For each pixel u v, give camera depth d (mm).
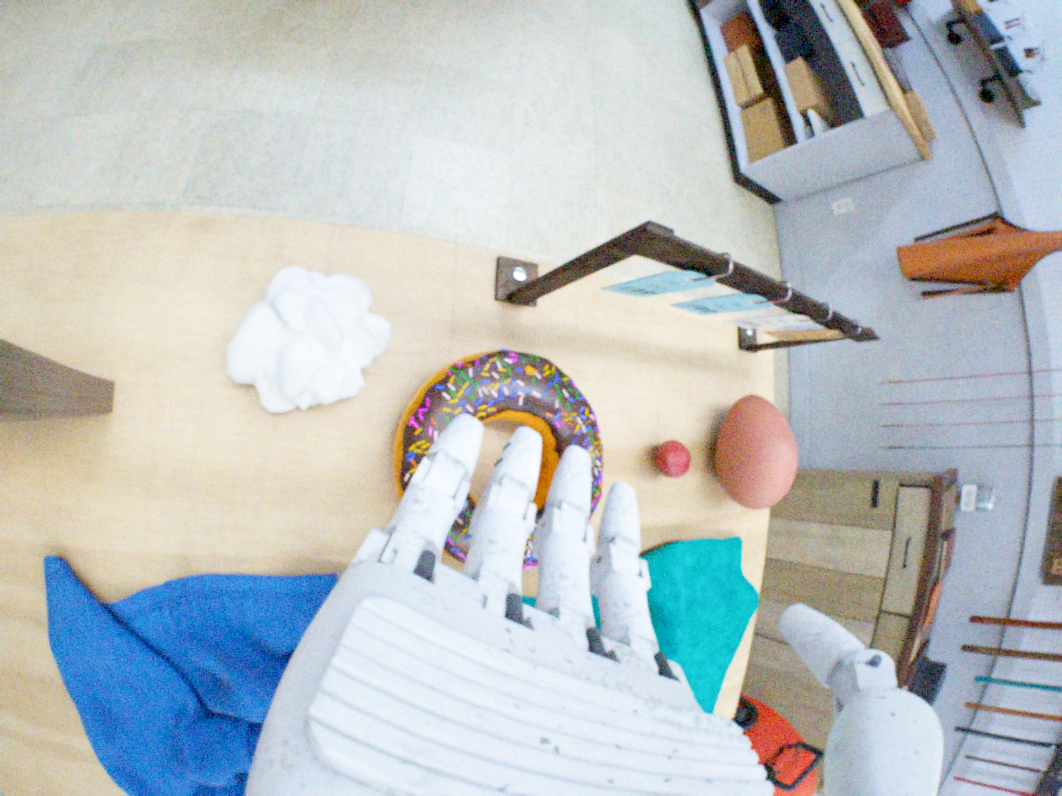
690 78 1762
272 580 173
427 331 220
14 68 379
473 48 1219
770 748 892
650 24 1678
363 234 206
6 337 104
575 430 219
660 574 244
